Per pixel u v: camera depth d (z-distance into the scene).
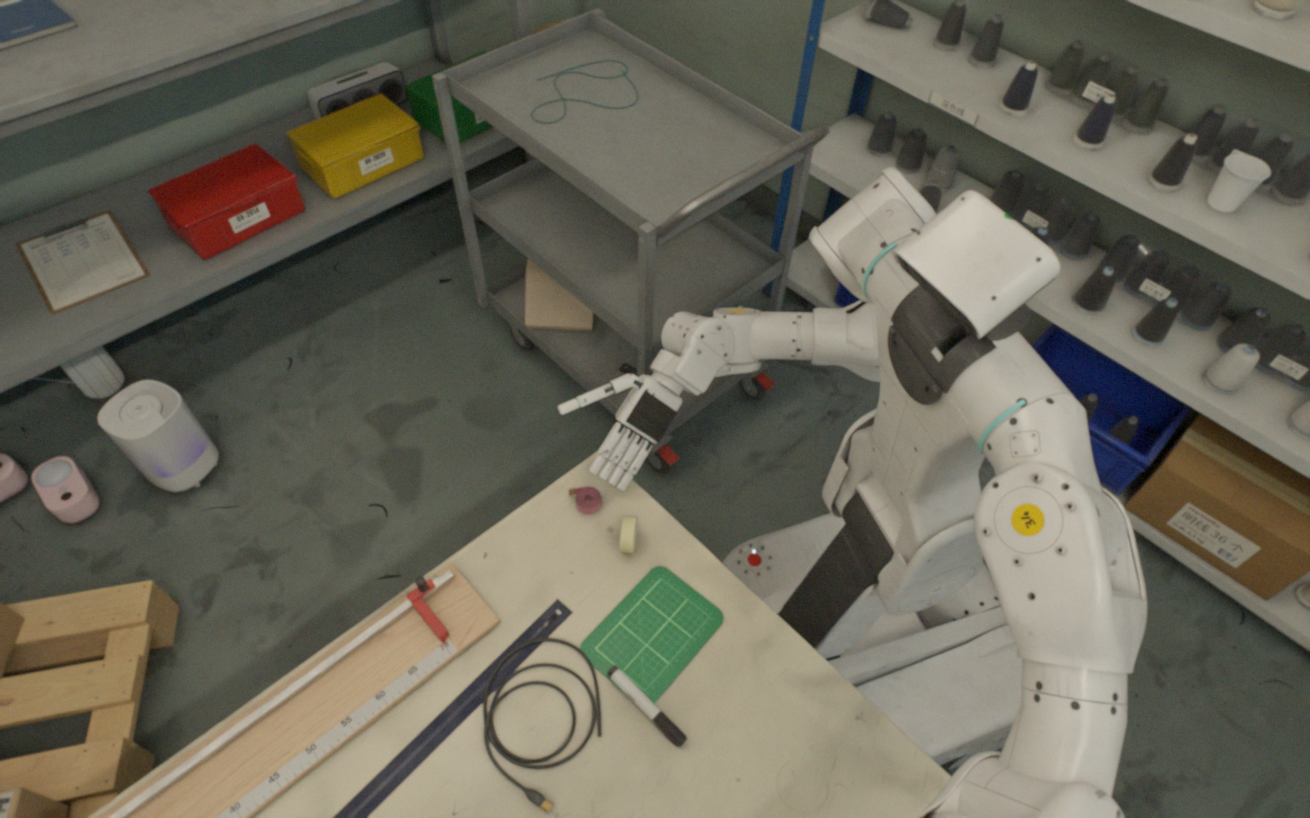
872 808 1.022
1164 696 1.908
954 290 0.757
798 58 2.470
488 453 2.273
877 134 2.229
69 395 2.348
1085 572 0.695
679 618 1.168
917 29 2.015
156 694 1.836
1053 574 0.712
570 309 2.369
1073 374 2.288
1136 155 1.712
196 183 2.116
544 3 2.981
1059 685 0.713
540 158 1.755
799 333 1.280
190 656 1.892
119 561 2.034
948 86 1.856
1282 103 1.632
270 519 2.121
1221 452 1.958
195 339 2.497
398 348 2.501
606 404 2.202
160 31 1.748
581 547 1.236
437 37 2.681
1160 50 1.739
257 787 1.002
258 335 2.516
